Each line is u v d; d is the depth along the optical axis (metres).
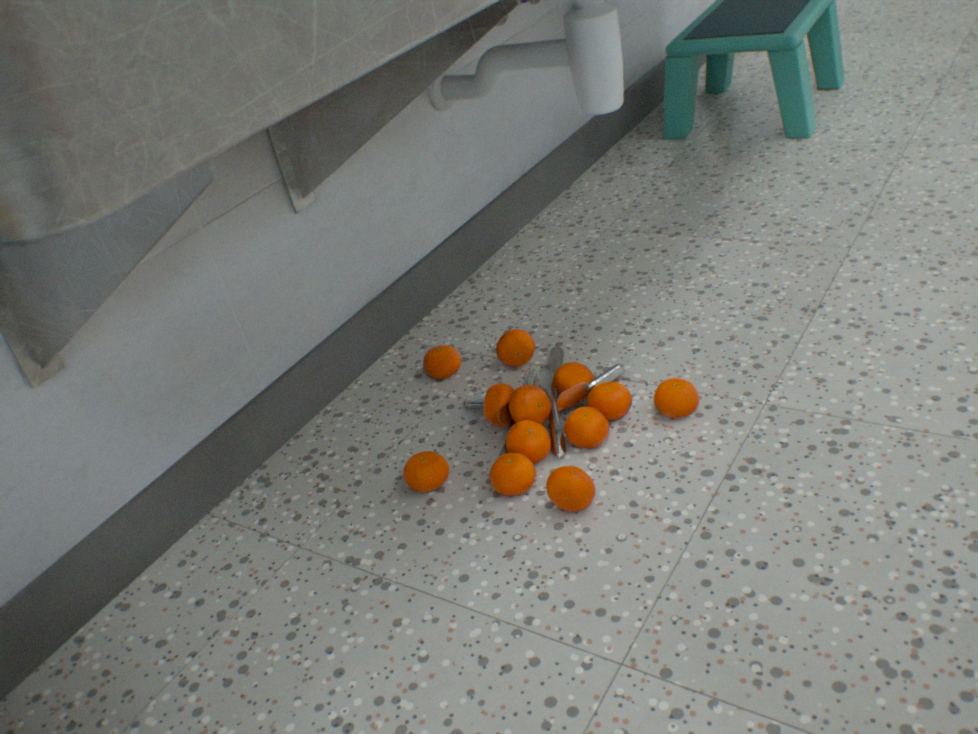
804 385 1.076
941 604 0.783
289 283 1.181
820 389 1.064
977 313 1.126
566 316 1.327
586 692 0.781
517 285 1.440
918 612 0.781
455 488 1.048
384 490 1.072
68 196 0.448
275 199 1.141
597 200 1.656
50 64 0.428
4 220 0.446
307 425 1.224
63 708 0.889
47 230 0.450
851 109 1.774
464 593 0.908
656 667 0.788
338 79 0.587
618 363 1.196
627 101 1.896
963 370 1.039
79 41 0.438
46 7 0.422
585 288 1.386
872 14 2.276
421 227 1.396
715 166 1.676
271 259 1.149
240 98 0.523
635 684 0.778
